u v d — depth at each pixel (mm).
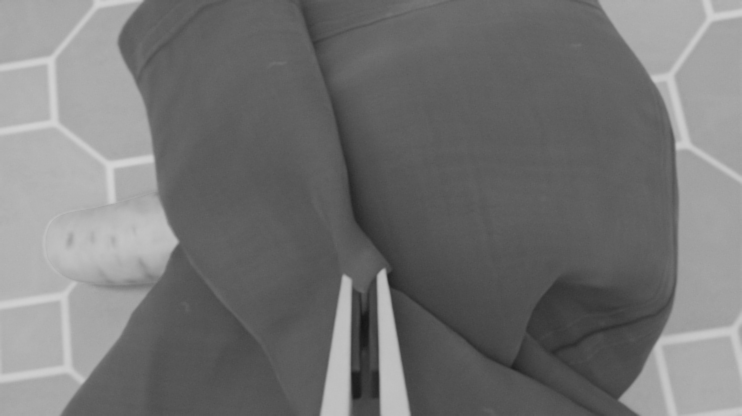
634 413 170
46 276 198
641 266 154
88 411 169
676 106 197
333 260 152
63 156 205
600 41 174
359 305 135
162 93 174
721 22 201
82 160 205
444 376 149
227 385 171
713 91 197
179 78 171
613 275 150
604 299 167
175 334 167
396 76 158
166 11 180
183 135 164
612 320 172
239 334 170
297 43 161
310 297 155
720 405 180
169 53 176
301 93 150
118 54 211
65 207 202
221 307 168
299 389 157
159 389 168
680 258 188
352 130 154
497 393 144
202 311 167
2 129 208
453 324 153
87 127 207
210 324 168
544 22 173
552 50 167
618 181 154
